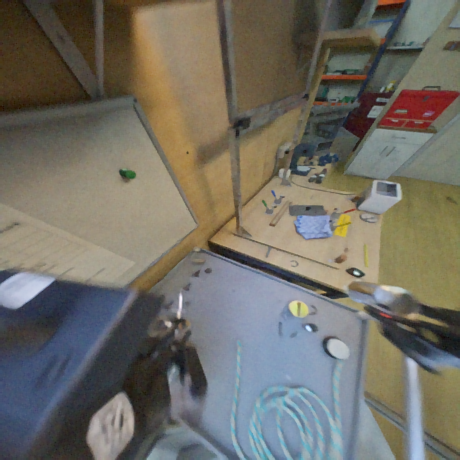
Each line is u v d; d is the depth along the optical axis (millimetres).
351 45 702
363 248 682
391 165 2111
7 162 176
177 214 458
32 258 234
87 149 227
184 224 511
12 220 200
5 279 64
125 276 407
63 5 164
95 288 62
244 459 287
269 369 376
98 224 289
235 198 512
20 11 148
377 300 230
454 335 152
